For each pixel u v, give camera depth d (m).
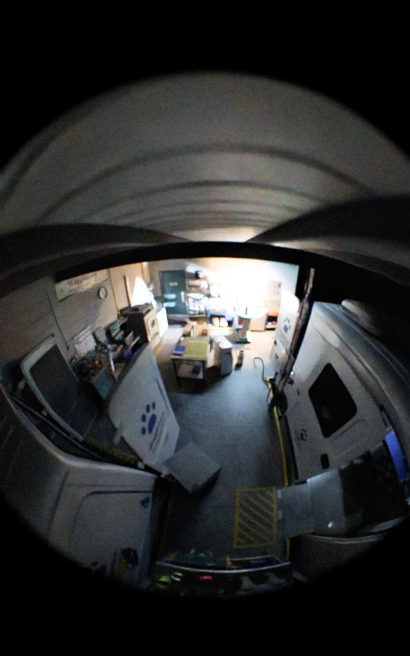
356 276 1.248
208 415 2.691
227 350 3.269
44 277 1.344
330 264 1.260
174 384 3.366
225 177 0.263
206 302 5.310
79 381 2.076
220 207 0.557
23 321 1.059
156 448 1.420
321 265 1.290
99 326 2.925
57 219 0.242
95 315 2.774
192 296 5.500
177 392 3.169
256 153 0.141
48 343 1.442
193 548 0.575
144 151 0.122
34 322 1.274
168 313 6.055
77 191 0.164
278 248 1.284
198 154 0.157
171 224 0.917
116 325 3.403
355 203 0.183
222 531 0.854
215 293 5.024
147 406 1.319
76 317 2.222
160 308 4.929
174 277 5.267
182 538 0.722
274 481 1.499
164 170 0.207
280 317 3.411
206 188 0.341
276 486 1.416
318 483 1.250
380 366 0.837
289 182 0.232
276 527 0.787
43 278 1.328
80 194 0.182
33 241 0.204
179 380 3.479
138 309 3.703
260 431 2.340
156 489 1.103
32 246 0.208
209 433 2.360
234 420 2.582
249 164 0.187
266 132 0.075
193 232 1.461
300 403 1.943
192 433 2.354
